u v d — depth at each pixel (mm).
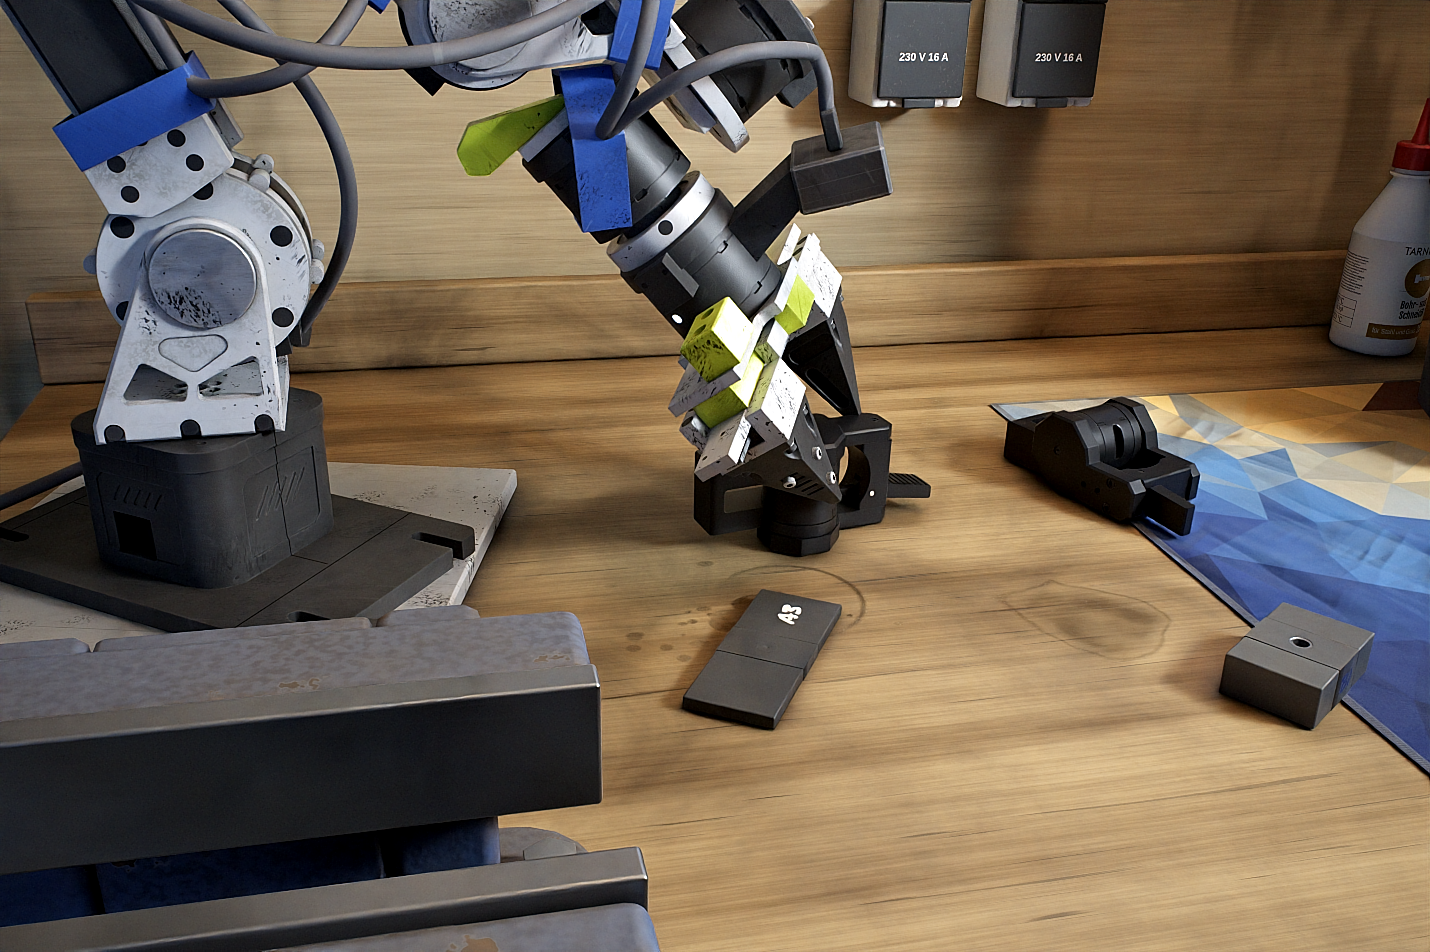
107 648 249
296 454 578
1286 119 1003
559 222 911
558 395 856
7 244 837
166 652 245
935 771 483
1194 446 794
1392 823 461
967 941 402
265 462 559
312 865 251
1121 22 942
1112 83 960
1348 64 996
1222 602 612
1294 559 653
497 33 432
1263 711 526
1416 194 940
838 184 557
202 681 236
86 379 853
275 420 548
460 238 900
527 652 248
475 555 616
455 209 891
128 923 176
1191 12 950
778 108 912
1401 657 566
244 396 542
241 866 248
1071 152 975
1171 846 447
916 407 851
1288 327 1047
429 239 896
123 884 244
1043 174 977
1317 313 1047
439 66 515
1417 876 435
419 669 241
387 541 602
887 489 680
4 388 874
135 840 227
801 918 410
